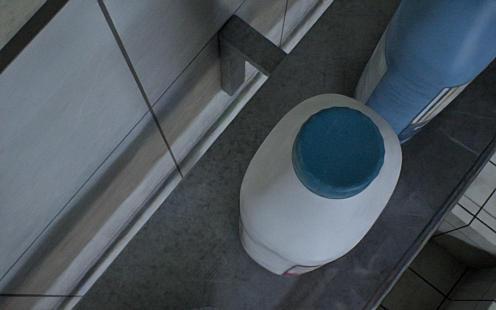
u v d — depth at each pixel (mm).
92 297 553
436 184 572
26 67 364
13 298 640
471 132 581
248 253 534
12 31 345
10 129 398
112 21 415
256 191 353
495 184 1276
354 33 598
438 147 578
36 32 349
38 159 464
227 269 558
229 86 744
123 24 432
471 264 1466
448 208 534
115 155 607
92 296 553
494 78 590
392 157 355
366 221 354
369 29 599
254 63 613
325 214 333
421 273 1499
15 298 646
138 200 805
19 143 421
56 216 582
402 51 404
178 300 553
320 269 558
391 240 562
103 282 555
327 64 593
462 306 1375
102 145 558
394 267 528
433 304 1486
